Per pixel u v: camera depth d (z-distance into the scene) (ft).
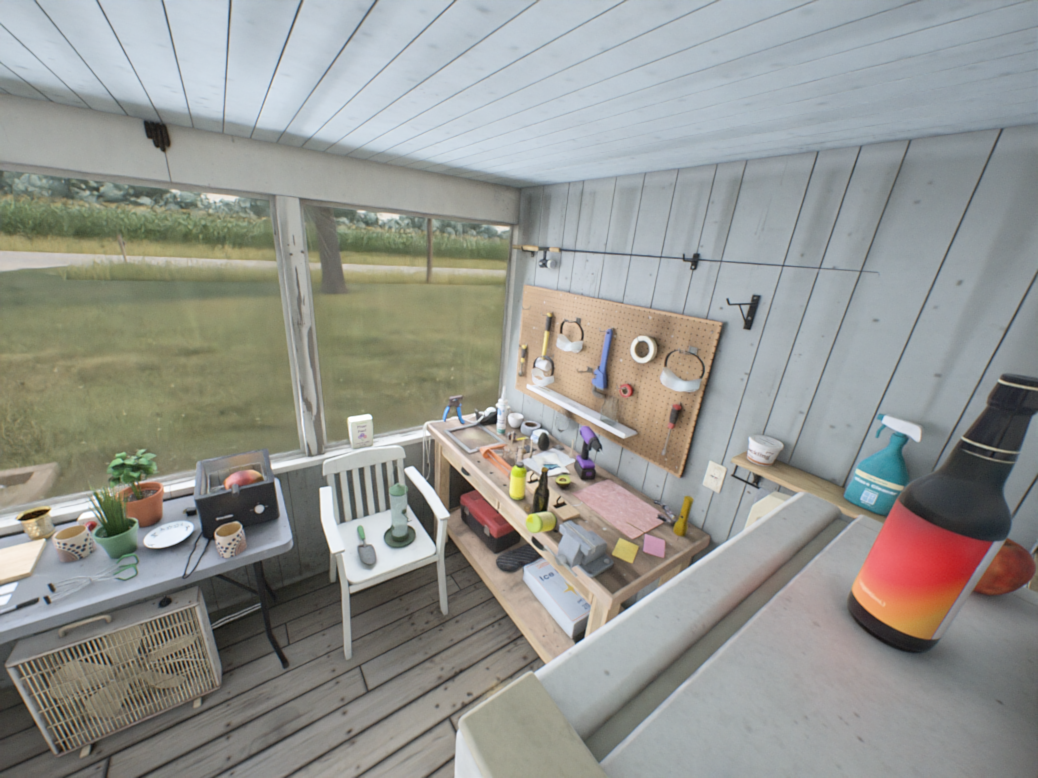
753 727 1.040
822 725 1.057
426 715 5.538
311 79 2.954
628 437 6.042
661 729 1.020
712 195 4.598
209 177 4.964
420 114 3.580
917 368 3.405
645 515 5.506
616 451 6.387
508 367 8.627
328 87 3.088
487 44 2.245
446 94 3.046
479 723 0.968
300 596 7.195
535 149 4.505
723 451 4.924
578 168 5.337
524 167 5.549
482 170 5.997
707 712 1.067
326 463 6.785
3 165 4.176
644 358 5.451
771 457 4.198
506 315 8.491
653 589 6.161
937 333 3.279
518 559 7.240
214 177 4.990
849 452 3.879
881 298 3.530
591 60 2.338
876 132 3.155
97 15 2.254
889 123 2.952
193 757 4.917
